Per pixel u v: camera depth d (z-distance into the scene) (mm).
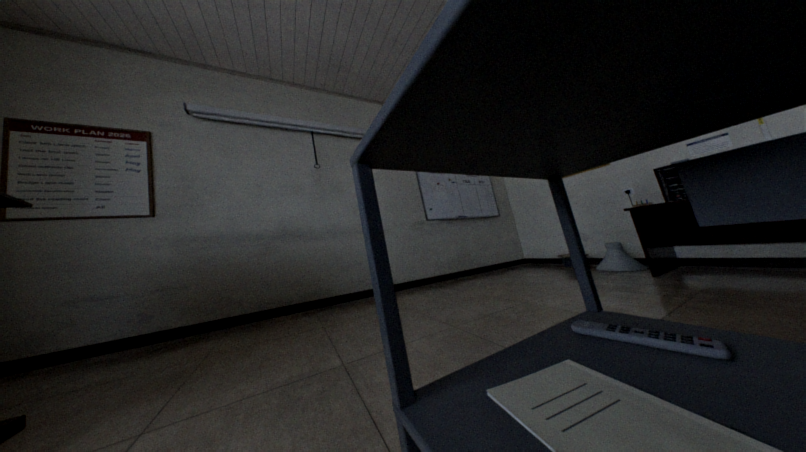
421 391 301
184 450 593
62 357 1349
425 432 235
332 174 2346
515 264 3278
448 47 145
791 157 306
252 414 704
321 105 2457
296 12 1674
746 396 234
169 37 1750
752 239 1703
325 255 2144
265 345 1270
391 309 292
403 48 2083
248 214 1936
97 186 1565
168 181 1746
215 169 1899
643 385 266
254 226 1937
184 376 1008
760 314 976
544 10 128
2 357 1263
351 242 2282
